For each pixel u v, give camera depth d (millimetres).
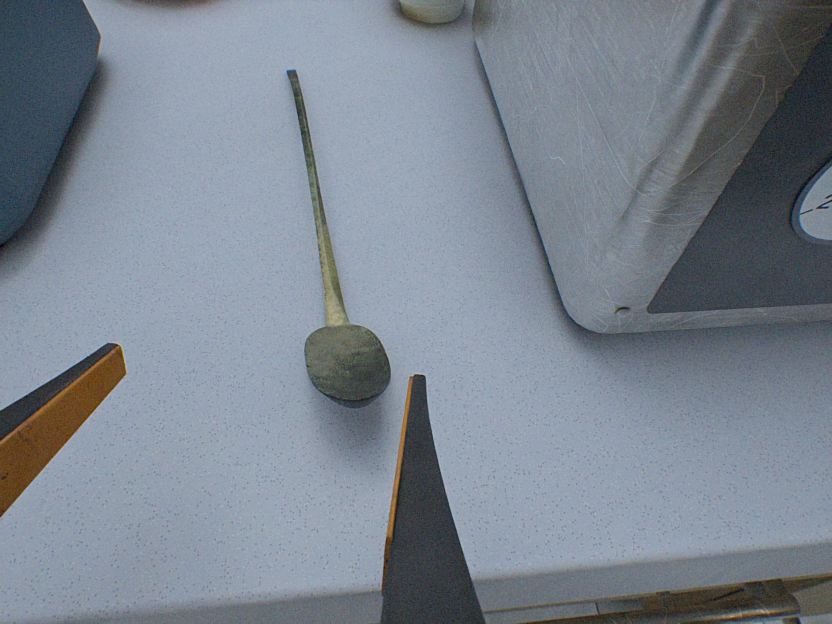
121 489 197
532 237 282
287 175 302
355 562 186
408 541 102
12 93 246
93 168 298
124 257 261
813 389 236
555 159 237
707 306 220
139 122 324
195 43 379
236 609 182
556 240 241
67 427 140
